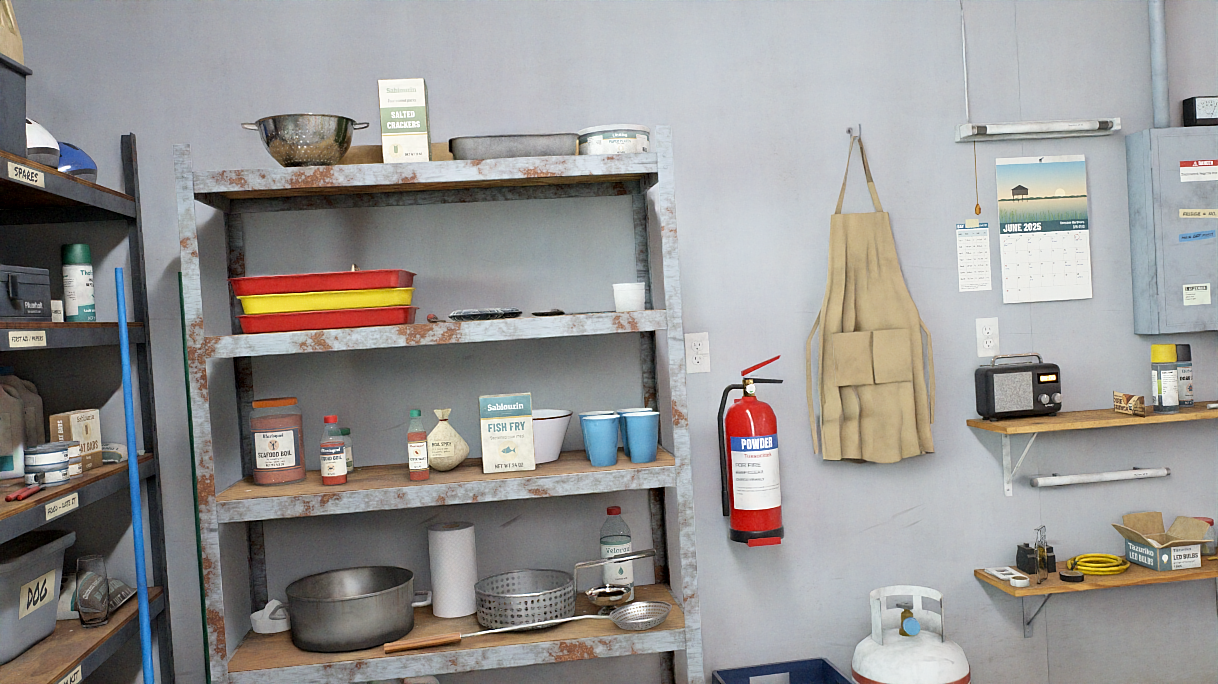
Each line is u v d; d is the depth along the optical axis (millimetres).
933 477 3020
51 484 2177
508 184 2785
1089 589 2828
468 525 2745
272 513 2357
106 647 2304
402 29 2813
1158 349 2878
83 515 2739
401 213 2822
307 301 2423
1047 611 3071
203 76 2753
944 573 3030
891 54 2979
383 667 2393
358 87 2802
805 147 2954
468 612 2707
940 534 3026
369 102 2806
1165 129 2957
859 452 2913
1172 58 3084
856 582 2998
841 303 2900
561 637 2470
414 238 2828
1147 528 3045
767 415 2796
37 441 2524
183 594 2773
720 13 2917
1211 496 3127
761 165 2940
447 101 2831
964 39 3005
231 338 2338
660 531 2916
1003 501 3047
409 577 2663
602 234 2890
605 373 2898
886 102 2980
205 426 2331
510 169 2406
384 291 2463
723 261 2932
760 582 2964
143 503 2757
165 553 2738
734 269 2937
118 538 2751
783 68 2942
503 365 2864
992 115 3020
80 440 2392
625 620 2547
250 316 2402
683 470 2463
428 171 2383
